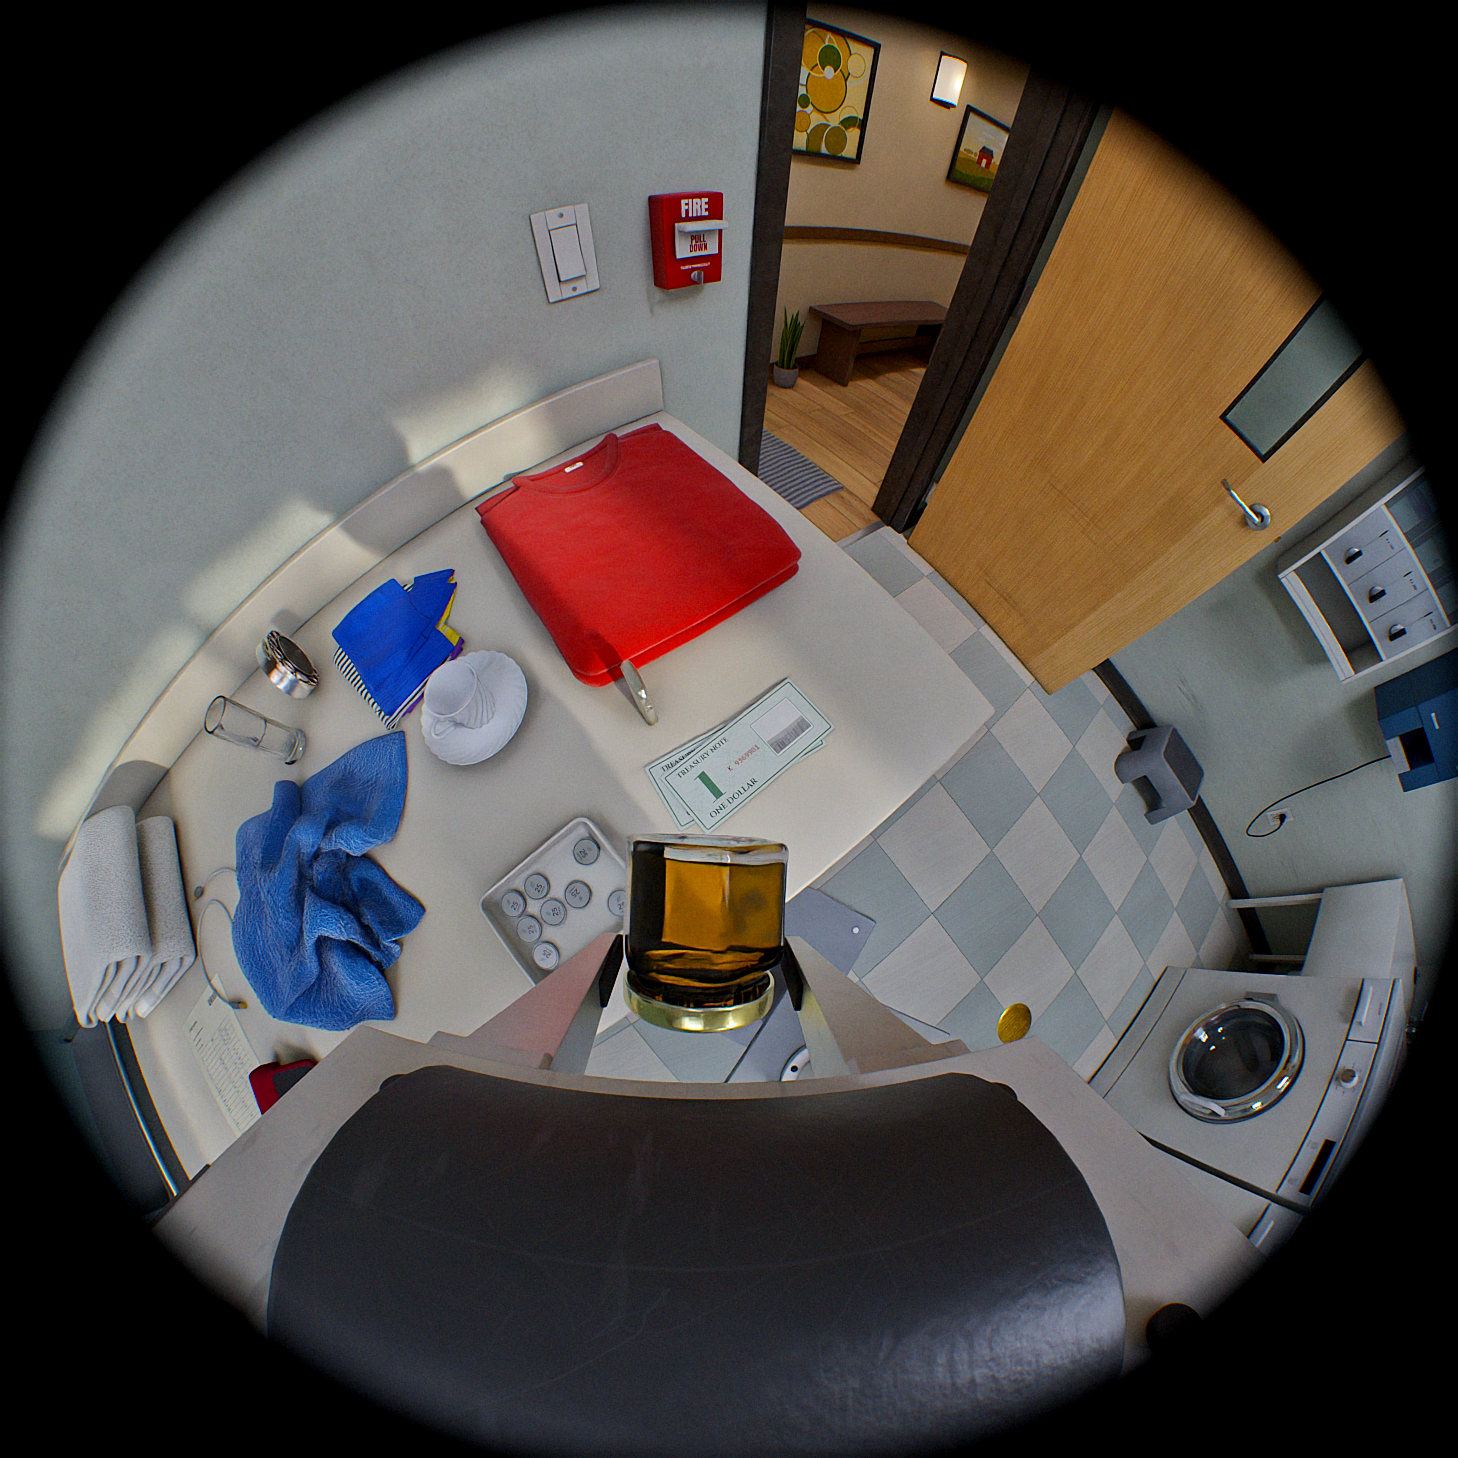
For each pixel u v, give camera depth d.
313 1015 0.252
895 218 1.239
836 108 0.593
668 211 0.270
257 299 0.132
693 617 0.397
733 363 0.565
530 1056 0.068
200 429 0.178
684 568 0.415
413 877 0.344
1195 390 0.432
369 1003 0.286
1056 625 1.222
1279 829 0.868
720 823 0.368
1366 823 0.495
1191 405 0.463
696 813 0.370
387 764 0.372
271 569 0.358
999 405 0.899
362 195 0.116
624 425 0.543
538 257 0.275
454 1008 0.309
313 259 0.139
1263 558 0.633
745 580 0.407
